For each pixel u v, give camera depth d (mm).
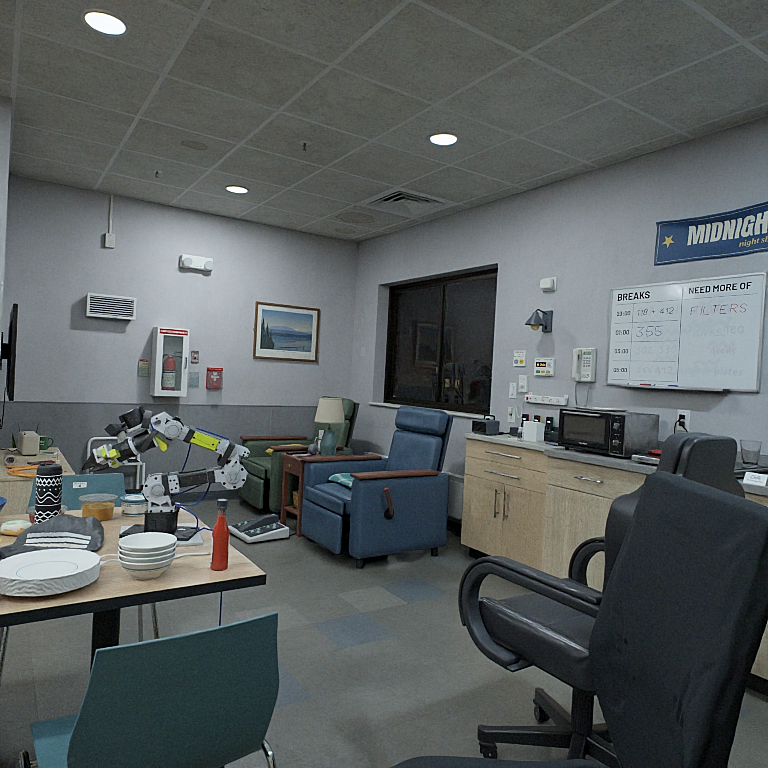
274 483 4945
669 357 3342
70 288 4833
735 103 2863
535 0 2170
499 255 4528
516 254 4379
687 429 3247
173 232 5266
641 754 1041
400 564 3992
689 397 3250
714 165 3183
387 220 5355
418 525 4065
